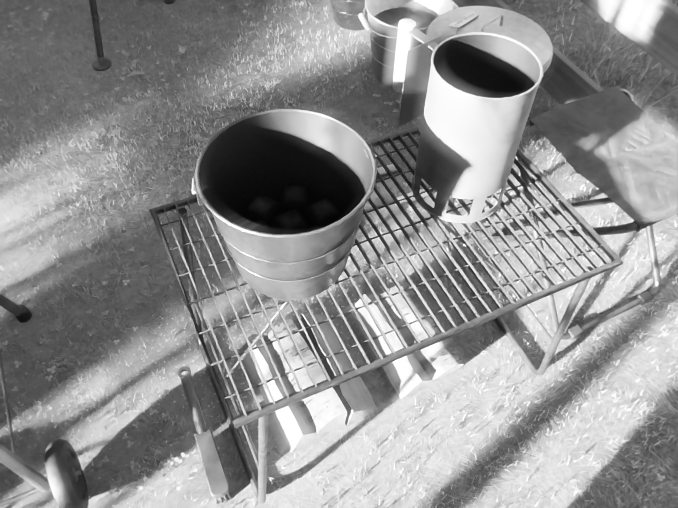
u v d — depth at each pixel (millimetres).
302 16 2349
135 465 1309
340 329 1518
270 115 986
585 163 1298
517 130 983
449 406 1400
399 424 1373
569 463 1325
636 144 1337
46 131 1938
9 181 1805
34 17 2319
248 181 1046
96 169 1840
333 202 1033
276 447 1337
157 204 1759
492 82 1074
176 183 1810
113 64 2151
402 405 1400
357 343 974
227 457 1322
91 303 1554
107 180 1813
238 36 2263
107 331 1505
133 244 1670
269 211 1011
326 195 1079
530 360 1458
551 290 1042
